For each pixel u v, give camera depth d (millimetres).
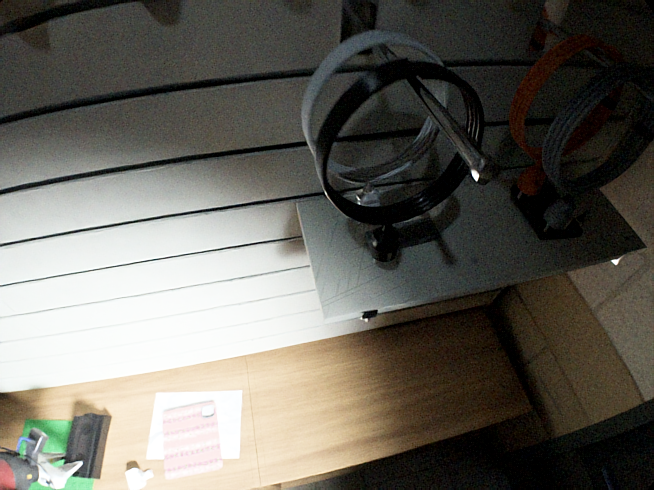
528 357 1056
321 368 1025
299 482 1193
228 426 919
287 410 950
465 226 531
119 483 815
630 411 685
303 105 347
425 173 573
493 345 1075
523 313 1055
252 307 794
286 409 952
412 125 490
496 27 395
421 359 1046
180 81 371
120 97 379
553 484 1241
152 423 914
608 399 758
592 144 605
